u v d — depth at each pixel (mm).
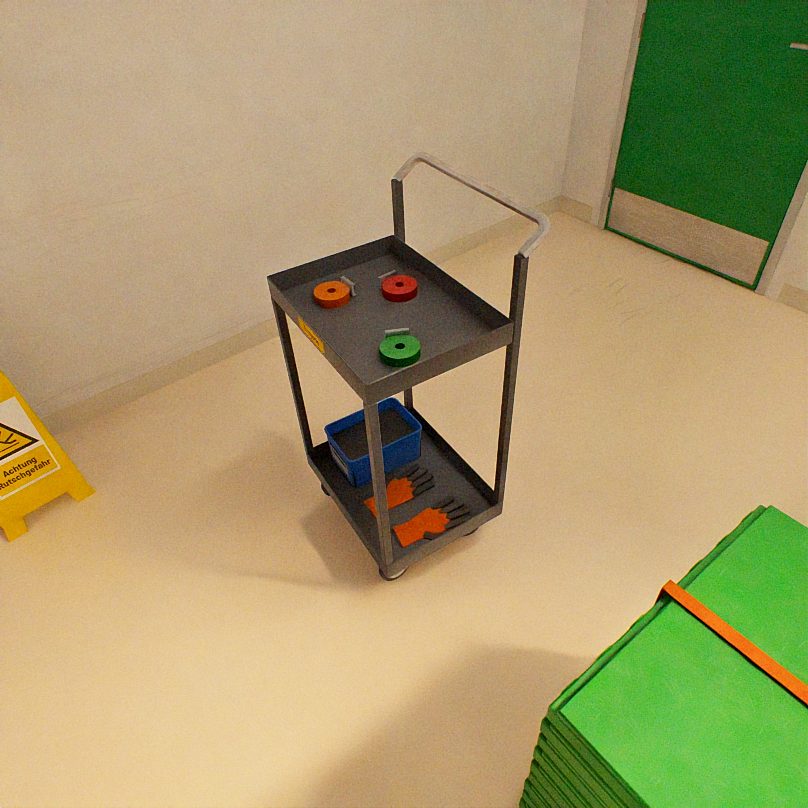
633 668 927
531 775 1102
